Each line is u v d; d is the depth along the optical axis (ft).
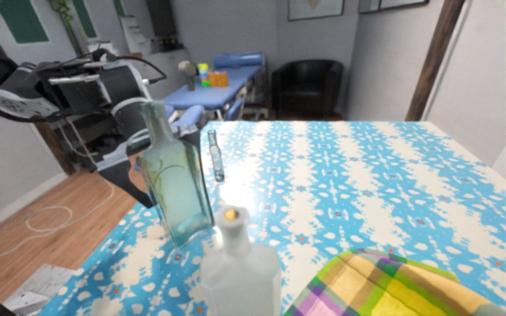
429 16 3.280
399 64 4.185
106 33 7.876
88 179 6.479
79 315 0.896
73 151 6.833
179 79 10.537
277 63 10.682
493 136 2.120
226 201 1.409
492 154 2.121
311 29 8.768
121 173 0.991
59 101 1.184
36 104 1.186
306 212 1.265
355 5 7.339
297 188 1.455
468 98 2.453
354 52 7.681
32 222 5.087
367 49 6.217
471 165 1.496
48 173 6.237
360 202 1.294
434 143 1.781
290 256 1.037
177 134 1.149
